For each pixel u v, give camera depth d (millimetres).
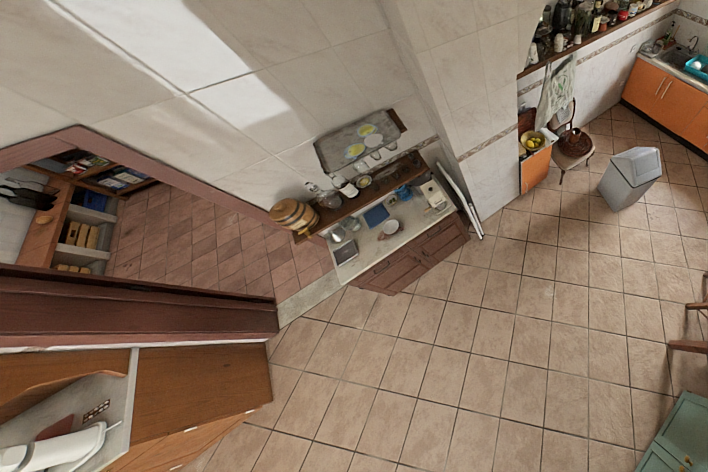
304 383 1960
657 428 1820
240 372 1811
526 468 1706
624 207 2825
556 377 1985
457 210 2822
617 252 2561
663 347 2100
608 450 1756
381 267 1780
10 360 1055
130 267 2463
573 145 2790
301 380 1971
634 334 2153
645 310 2259
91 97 787
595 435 1799
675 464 1451
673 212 2824
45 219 2282
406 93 1478
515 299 2308
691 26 3081
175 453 1484
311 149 1332
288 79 1076
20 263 2095
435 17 1022
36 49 681
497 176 2285
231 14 860
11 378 1034
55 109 759
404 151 1757
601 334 2152
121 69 789
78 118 796
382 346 2099
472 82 1372
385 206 1904
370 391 1934
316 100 1197
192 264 2481
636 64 3283
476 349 2089
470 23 1139
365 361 2041
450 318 2218
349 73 1213
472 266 2479
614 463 1721
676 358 2058
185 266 2470
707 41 3029
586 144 2787
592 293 2339
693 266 2483
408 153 1794
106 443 1178
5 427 1208
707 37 3008
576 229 2704
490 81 1455
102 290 1333
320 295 2323
